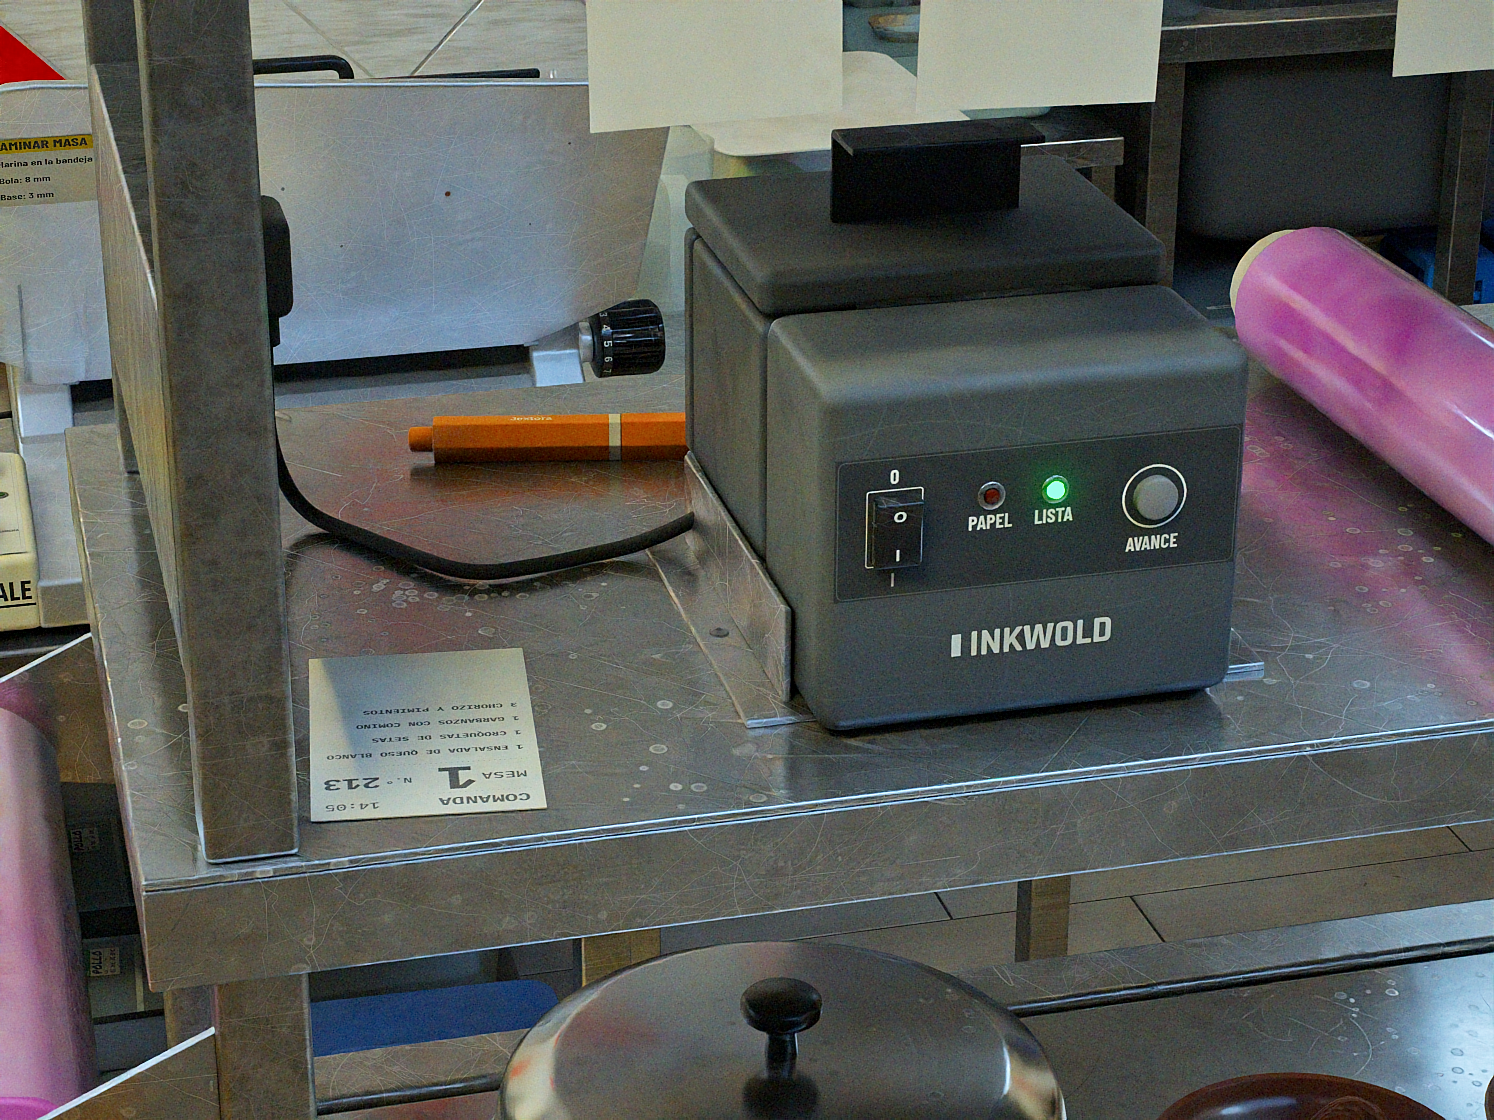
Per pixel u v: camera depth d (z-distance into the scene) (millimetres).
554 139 2286
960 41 931
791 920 3565
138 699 1094
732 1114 1273
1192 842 1072
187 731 1072
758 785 1038
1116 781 1055
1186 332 1060
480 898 1011
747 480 1124
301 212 2300
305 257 2348
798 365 1043
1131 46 946
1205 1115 1380
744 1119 1270
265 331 924
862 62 3282
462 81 2213
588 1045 1321
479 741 1064
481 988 2856
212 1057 1028
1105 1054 1473
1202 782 1063
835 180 1123
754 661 1116
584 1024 1336
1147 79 951
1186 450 1052
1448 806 1093
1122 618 1072
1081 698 1081
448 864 1003
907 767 1050
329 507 1250
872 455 1024
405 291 2412
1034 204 1149
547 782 1039
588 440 1288
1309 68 3875
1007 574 1053
